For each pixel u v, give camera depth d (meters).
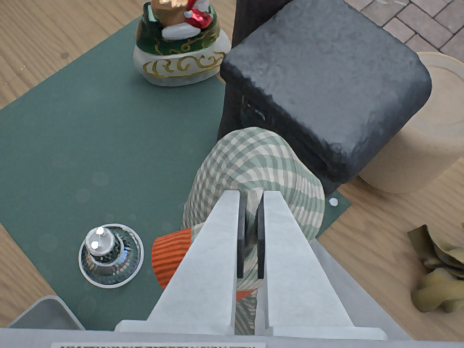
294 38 0.278
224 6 0.595
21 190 0.483
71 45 0.559
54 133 0.510
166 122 0.523
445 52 1.739
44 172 0.492
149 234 0.472
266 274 0.122
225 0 0.599
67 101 0.526
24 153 0.499
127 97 0.532
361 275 0.470
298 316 0.103
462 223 0.496
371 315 0.455
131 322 0.097
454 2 1.836
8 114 0.516
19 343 0.074
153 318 0.103
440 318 0.458
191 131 0.520
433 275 0.449
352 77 0.267
